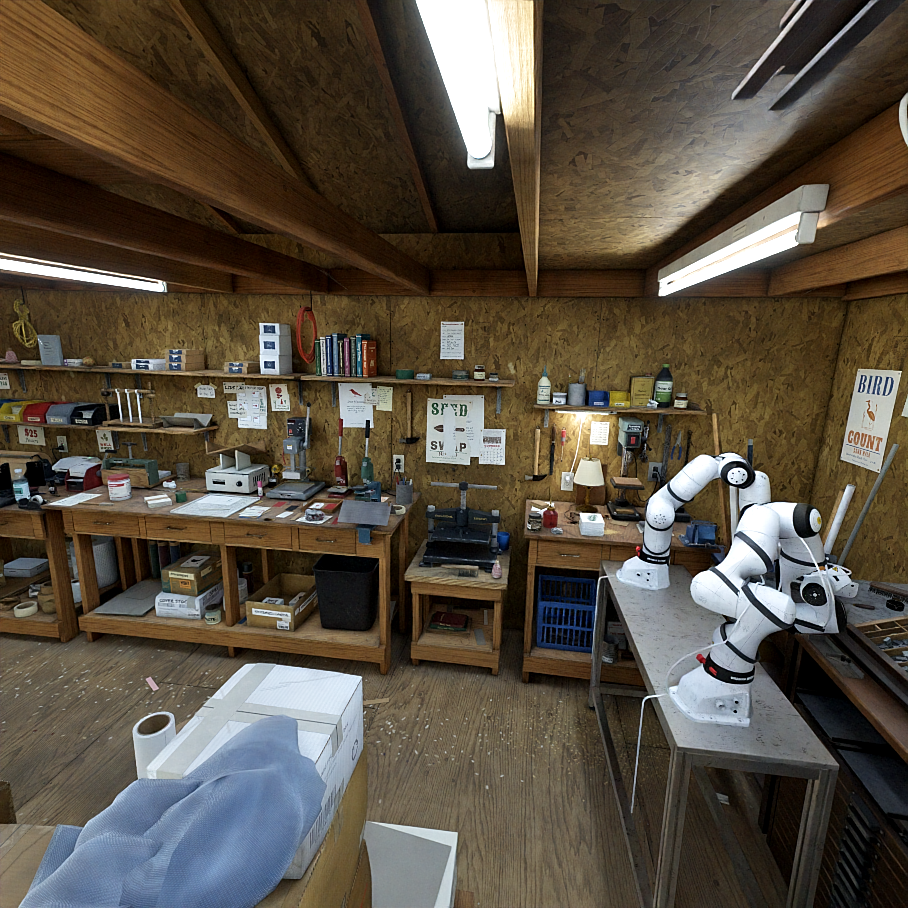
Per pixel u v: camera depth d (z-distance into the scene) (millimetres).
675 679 1625
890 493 2279
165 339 3301
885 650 1591
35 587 3338
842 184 993
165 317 3268
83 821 2015
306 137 2330
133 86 787
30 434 3611
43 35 650
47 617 3122
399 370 2886
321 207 1454
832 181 1027
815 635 1750
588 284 2799
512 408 3048
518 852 1913
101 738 2415
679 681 1616
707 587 1462
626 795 1999
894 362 2303
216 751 807
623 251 2233
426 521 3292
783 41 256
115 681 2802
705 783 2065
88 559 3077
